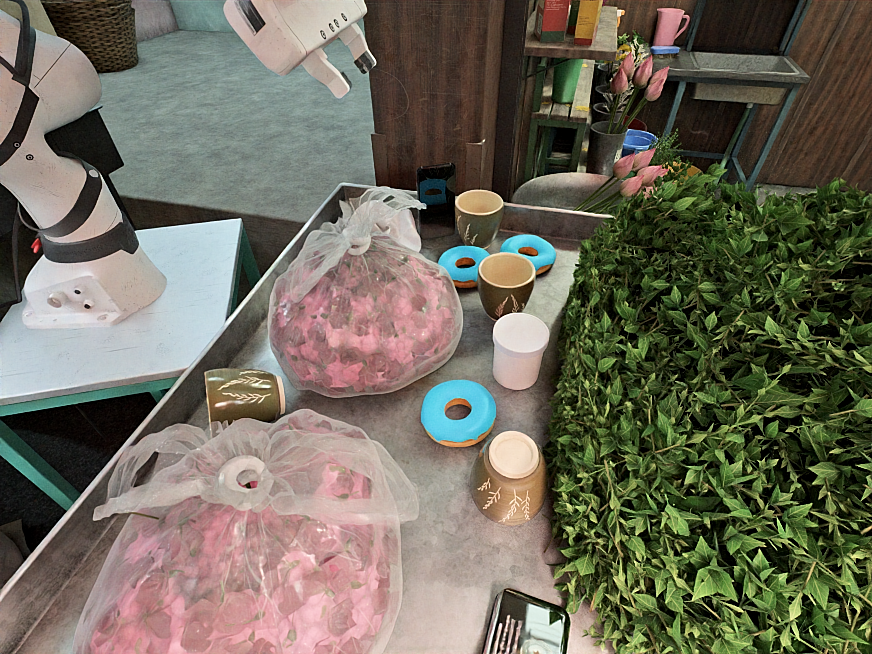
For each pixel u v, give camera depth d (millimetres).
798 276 450
